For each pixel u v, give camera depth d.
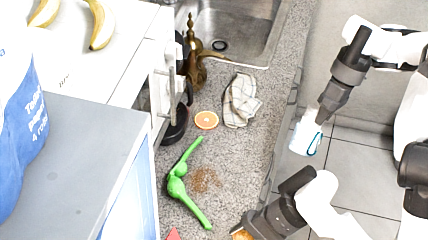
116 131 0.819
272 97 2.176
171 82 1.389
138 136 0.815
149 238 0.978
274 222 1.543
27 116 0.740
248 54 2.577
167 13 1.419
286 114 2.793
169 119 1.609
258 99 2.169
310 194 1.458
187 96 2.172
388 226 2.927
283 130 2.818
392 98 3.119
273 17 2.708
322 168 3.143
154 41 1.356
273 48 2.336
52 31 1.369
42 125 0.783
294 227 1.533
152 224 0.978
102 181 0.766
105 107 0.847
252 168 1.972
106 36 1.319
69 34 1.363
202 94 2.180
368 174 3.124
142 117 0.836
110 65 1.302
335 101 1.712
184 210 1.865
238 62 2.283
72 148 0.799
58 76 1.194
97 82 1.269
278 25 2.426
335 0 2.819
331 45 2.995
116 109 0.845
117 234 0.813
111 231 0.786
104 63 1.305
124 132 0.818
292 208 1.514
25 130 0.745
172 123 1.481
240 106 2.089
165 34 1.412
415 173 1.359
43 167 0.779
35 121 0.761
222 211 1.865
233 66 2.275
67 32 1.367
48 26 1.379
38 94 0.759
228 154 2.008
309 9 2.498
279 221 1.534
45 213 0.735
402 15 2.783
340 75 1.688
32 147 0.771
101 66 1.299
